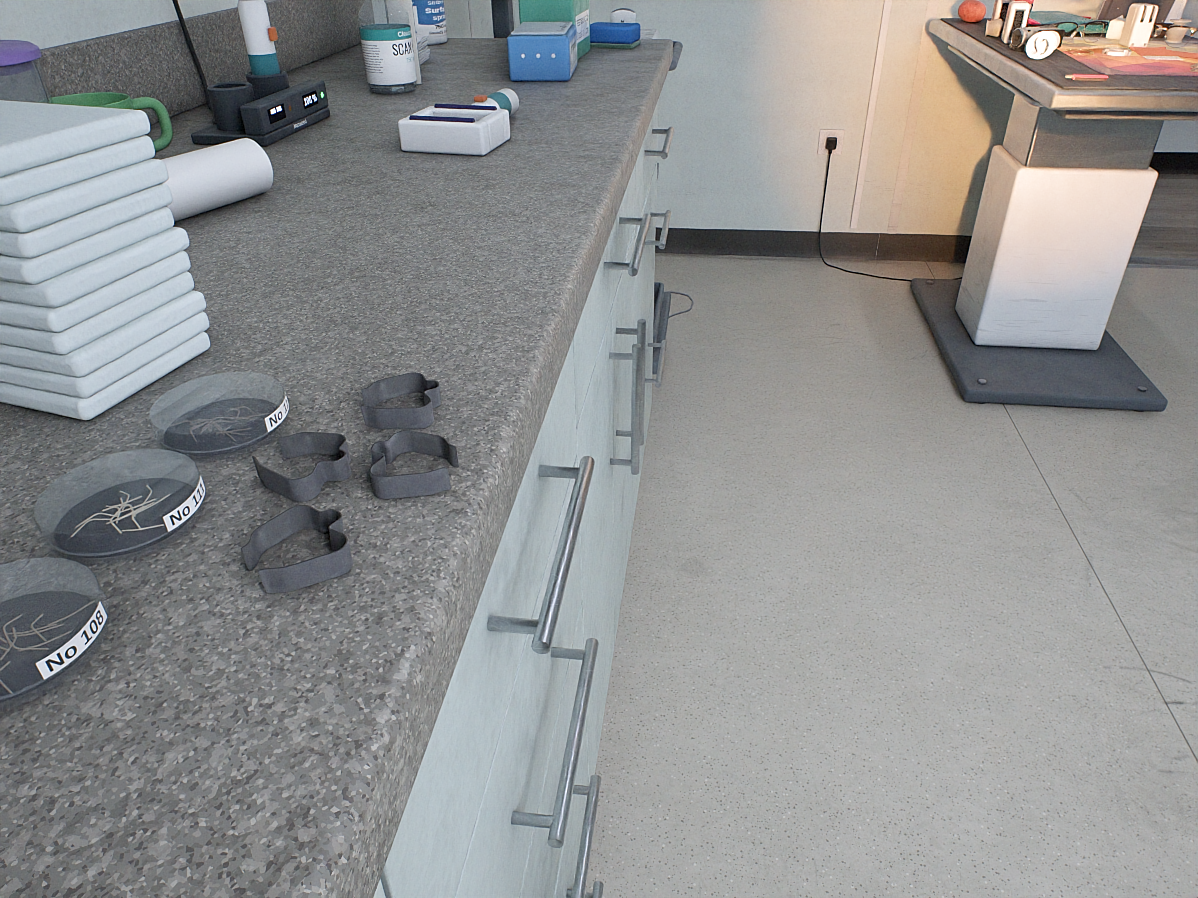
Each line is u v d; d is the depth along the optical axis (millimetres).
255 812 243
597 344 928
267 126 914
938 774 1293
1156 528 1789
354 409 437
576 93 1156
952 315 2593
